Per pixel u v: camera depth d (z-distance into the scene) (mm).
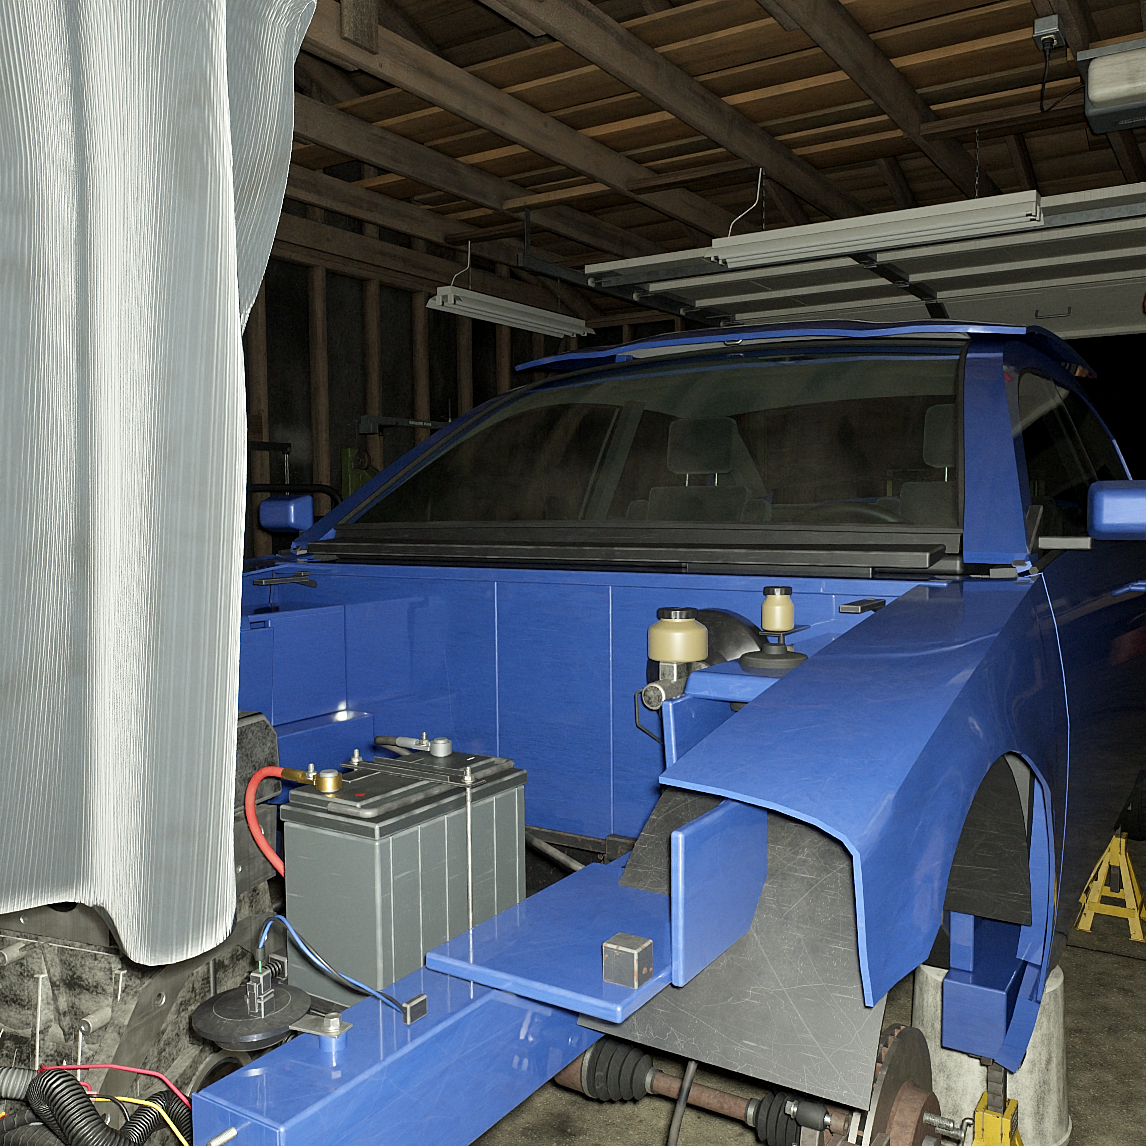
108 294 683
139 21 627
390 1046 839
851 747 942
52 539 703
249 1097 769
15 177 627
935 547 1663
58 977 1125
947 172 4323
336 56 3157
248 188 761
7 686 696
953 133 3869
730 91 3819
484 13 4958
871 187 5776
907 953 875
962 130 3838
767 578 1694
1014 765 1679
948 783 1000
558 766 1955
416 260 6154
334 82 5498
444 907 1064
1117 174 5338
